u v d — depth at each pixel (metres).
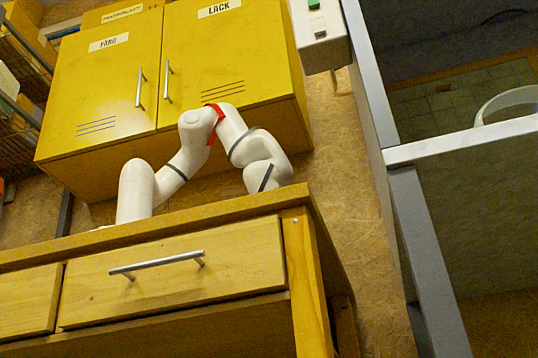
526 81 1.276
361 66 0.770
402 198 0.641
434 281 0.573
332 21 0.858
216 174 1.639
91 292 0.817
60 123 1.558
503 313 1.166
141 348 0.887
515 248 0.954
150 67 1.578
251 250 0.773
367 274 1.311
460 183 0.720
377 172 1.029
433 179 0.703
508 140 0.636
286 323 0.836
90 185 1.630
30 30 1.844
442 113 1.297
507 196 0.768
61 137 1.520
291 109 1.396
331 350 0.716
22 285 0.866
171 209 1.615
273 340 0.922
